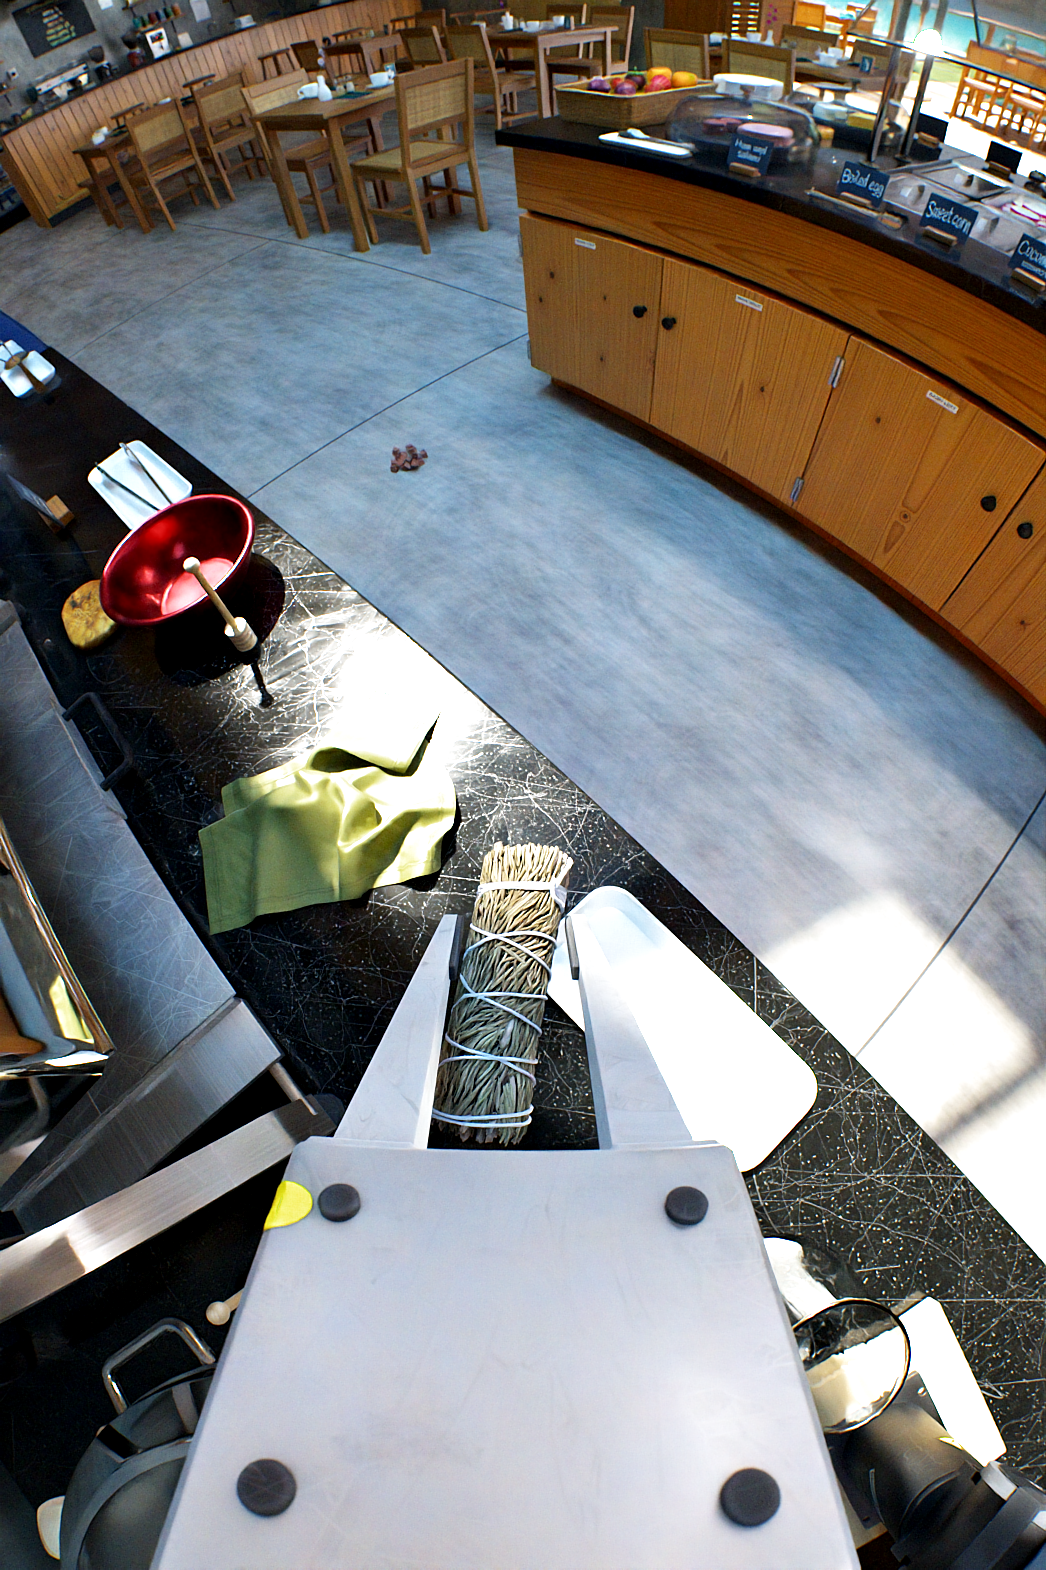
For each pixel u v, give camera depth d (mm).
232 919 444
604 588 1534
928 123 913
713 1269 69
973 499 1013
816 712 1362
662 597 1507
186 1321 279
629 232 1109
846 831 1267
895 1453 230
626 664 1455
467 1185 84
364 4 3609
